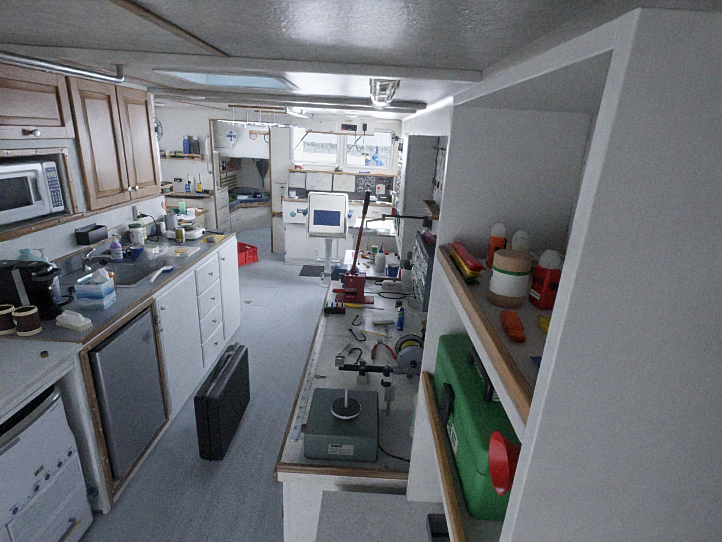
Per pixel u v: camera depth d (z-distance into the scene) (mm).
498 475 500
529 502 340
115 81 1599
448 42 942
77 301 2027
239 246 5840
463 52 1040
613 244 264
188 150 5609
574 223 275
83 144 2008
